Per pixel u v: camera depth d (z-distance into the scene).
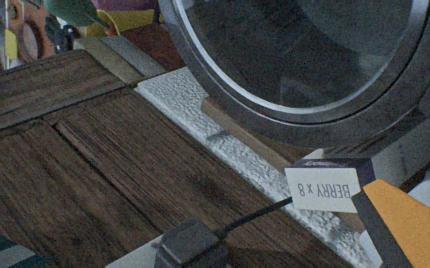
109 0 1.062
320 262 0.506
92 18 0.823
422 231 0.055
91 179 0.537
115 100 0.642
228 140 0.623
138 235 0.493
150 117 0.629
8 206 0.491
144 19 0.908
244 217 0.495
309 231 0.539
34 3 1.538
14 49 1.693
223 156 0.604
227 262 0.487
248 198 0.555
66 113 0.608
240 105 0.434
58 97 0.626
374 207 0.066
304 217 0.550
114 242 0.482
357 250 0.525
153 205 0.525
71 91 0.639
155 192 0.539
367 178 0.419
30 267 0.405
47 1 0.764
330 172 0.427
